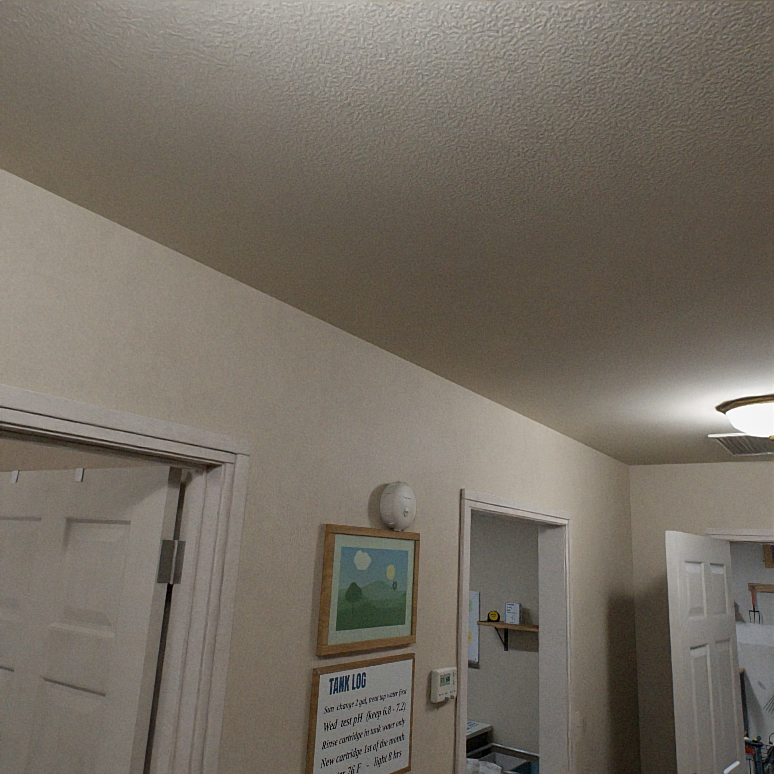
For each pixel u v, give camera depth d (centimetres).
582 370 195.2
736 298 137.8
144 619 131.4
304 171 100.2
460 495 213.1
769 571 715.9
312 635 150.7
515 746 376.1
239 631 133.6
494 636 398.7
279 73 79.8
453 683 192.7
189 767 120.9
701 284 132.0
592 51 73.6
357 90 82.0
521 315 154.1
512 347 177.7
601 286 135.6
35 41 76.8
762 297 136.5
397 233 118.0
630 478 371.8
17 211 105.6
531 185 100.5
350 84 81.0
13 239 104.6
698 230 111.1
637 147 90.0
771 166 92.5
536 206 106.4
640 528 362.4
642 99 80.7
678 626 263.8
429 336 172.5
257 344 145.9
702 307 143.5
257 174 101.7
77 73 81.7
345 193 105.7
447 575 201.4
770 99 79.5
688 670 263.7
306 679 147.7
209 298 136.1
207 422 132.4
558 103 82.3
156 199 110.9
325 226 116.9
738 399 218.0
